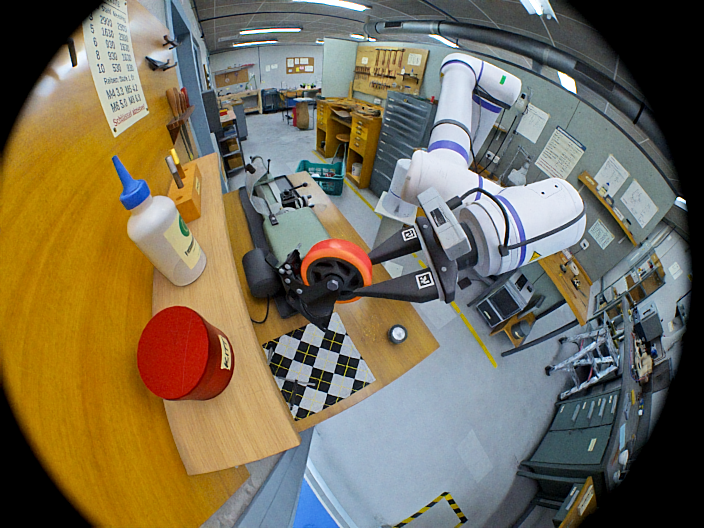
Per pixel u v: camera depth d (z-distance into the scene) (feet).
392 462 3.121
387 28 4.299
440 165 0.868
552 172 2.980
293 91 11.860
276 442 0.424
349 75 7.551
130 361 0.367
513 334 4.226
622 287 4.321
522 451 2.736
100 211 0.370
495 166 4.381
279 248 1.495
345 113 7.655
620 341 2.791
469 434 3.375
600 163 1.589
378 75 6.390
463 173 0.849
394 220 3.684
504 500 1.881
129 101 0.470
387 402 3.979
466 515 1.908
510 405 3.682
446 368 4.456
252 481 0.641
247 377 0.526
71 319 0.195
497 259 0.582
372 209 7.764
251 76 13.862
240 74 13.084
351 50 6.315
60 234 0.189
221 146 8.375
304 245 1.526
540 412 3.344
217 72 11.726
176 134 1.210
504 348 4.734
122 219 0.509
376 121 5.973
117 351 0.329
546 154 2.915
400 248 0.856
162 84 0.897
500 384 4.093
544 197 0.468
